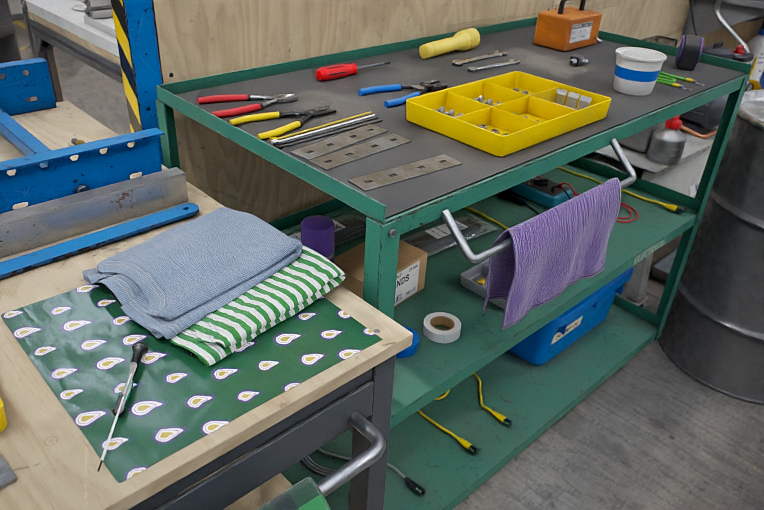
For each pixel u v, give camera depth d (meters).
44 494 0.545
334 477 0.675
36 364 0.677
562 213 0.939
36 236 0.867
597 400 1.770
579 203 0.966
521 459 1.582
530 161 0.949
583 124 1.072
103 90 3.789
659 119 1.196
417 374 1.051
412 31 1.522
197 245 0.818
